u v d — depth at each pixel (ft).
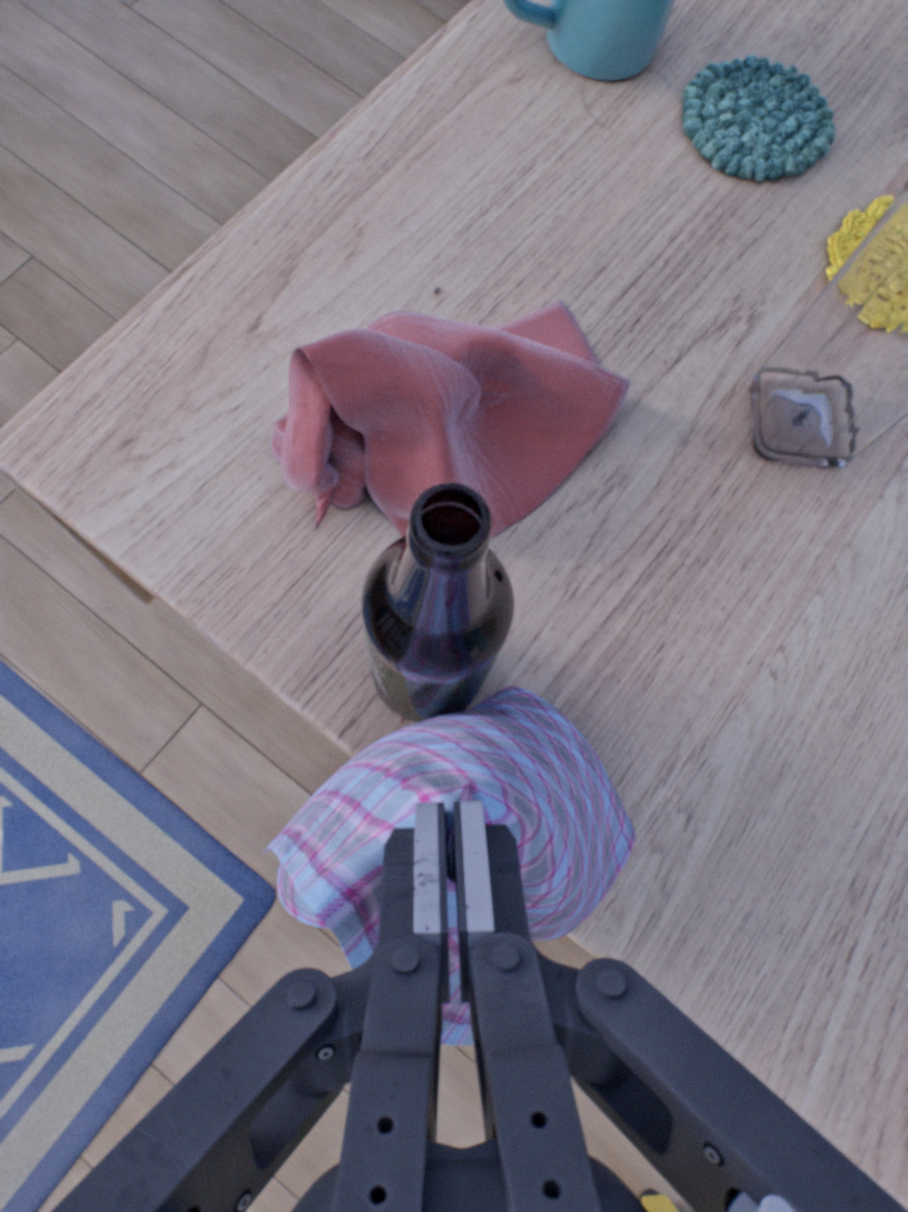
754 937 1.328
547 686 1.426
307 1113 0.469
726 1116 0.402
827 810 1.394
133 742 3.706
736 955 1.318
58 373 4.214
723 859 1.360
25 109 4.681
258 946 3.495
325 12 5.032
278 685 1.397
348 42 4.975
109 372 1.548
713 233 1.730
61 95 4.726
